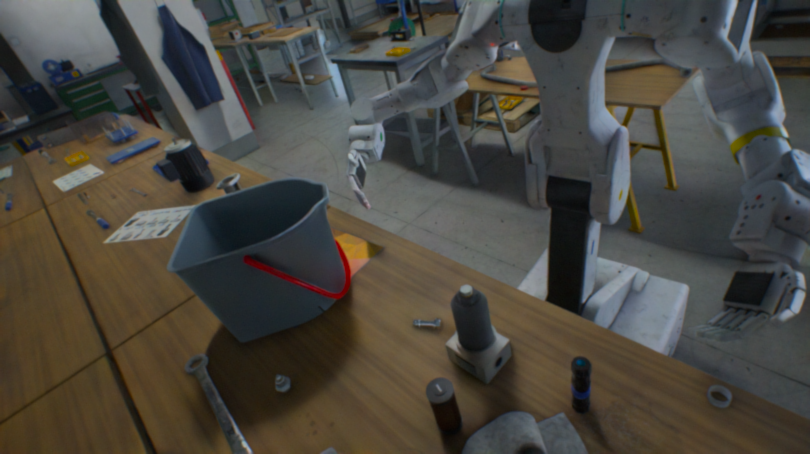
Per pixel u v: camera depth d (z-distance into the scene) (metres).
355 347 0.941
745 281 0.700
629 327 1.365
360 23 9.813
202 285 0.906
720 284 1.871
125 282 1.379
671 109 3.235
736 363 1.576
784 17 3.786
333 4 9.508
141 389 0.985
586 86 0.869
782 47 3.231
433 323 0.921
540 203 1.157
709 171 2.526
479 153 3.365
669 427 0.666
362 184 1.269
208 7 7.625
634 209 2.198
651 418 0.682
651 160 2.752
